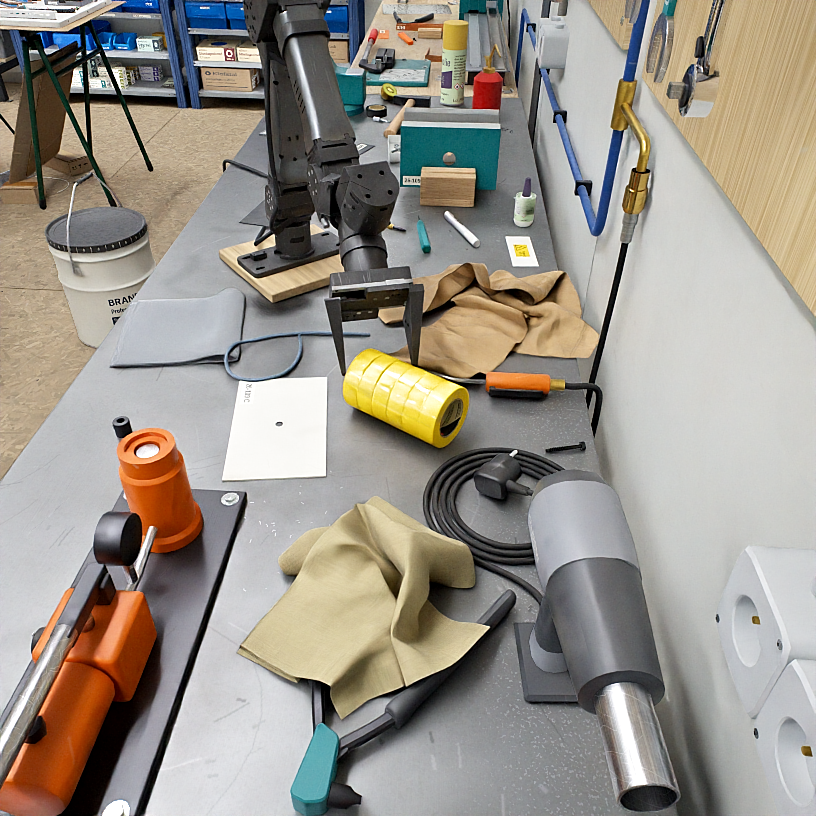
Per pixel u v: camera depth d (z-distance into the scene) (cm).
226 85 487.8
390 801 57.1
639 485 86.8
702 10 68.4
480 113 155.8
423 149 148.3
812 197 45.9
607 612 47.3
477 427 93.1
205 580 72.4
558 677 64.5
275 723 61.9
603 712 44.3
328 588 69.7
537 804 57.0
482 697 63.9
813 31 47.2
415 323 90.5
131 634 61.1
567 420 94.3
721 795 59.9
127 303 255.7
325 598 68.0
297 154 111.8
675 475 74.1
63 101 329.9
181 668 64.8
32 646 62.1
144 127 462.3
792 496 50.1
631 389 92.4
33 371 253.4
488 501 82.7
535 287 112.4
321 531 73.1
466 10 296.2
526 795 57.5
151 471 69.6
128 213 261.8
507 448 88.9
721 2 48.1
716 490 63.4
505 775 58.7
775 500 52.5
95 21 500.5
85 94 382.0
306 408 95.5
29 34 311.0
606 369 106.6
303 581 71.0
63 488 83.8
